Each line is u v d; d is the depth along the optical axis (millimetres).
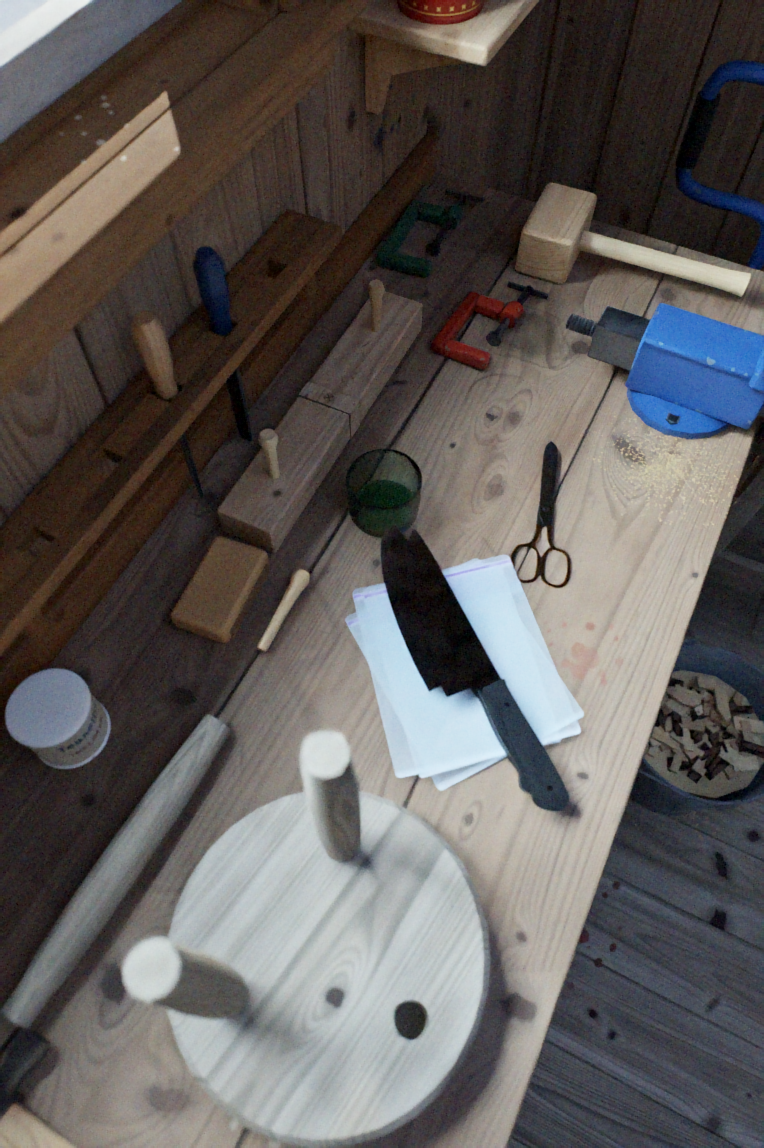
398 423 1004
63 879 728
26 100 659
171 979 425
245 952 662
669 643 850
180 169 663
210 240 831
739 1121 1366
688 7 1458
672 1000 1458
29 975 660
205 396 794
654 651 845
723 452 981
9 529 706
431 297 1120
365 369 989
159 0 746
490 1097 645
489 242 1180
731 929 1518
